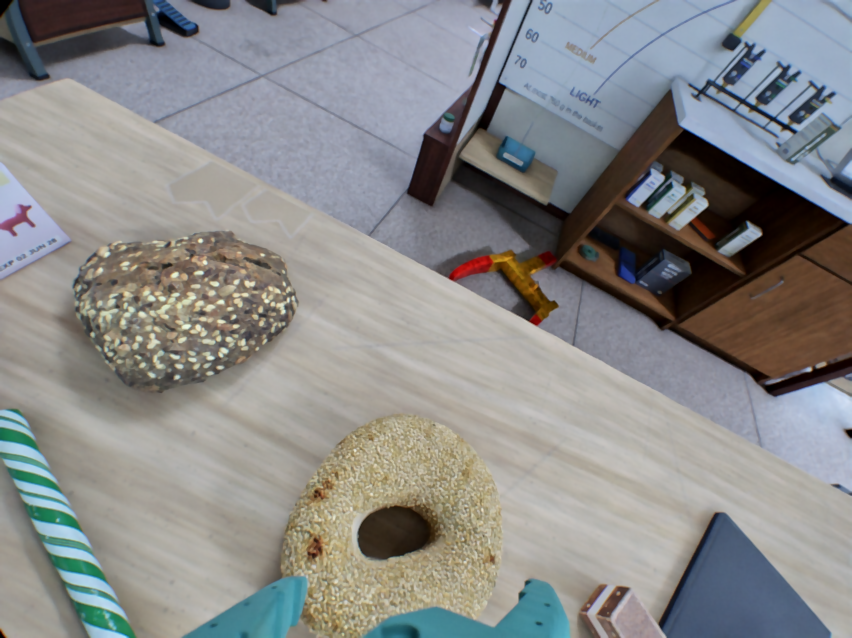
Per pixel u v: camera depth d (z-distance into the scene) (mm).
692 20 1252
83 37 1548
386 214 1572
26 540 151
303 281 263
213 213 269
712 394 1651
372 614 146
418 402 243
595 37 1375
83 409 181
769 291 1421
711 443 311
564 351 312
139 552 160
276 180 1468
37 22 1245
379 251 303
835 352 1515
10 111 259
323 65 2081
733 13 1207
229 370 214
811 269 1305
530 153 1716
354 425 221
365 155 1750
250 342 209
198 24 1887
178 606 156
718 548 251
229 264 206
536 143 1759
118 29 1653
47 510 150
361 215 1519
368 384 238
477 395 260
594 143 1666
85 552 149
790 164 1207
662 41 1317
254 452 195
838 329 1436
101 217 238
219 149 1457
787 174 1126
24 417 168
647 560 236
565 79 1508
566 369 302
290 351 232
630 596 194
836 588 274
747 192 1570
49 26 1285
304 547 152
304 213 298
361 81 2124
